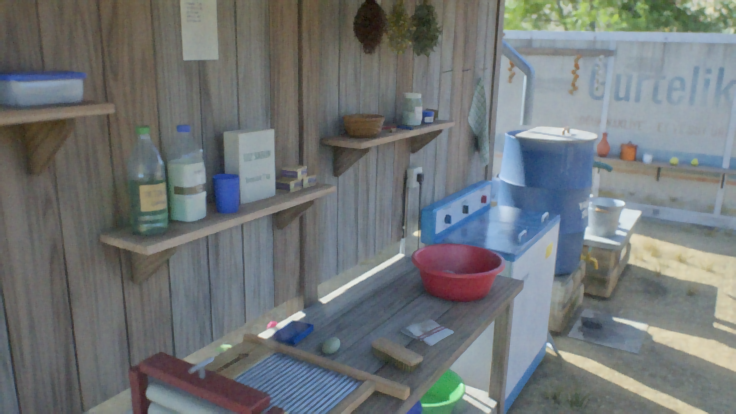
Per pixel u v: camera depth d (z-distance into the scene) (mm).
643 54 6299
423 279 2332
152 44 1478
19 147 1236
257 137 1715
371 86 2389
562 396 3122
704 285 4692
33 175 1271
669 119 6298
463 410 2522
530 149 3652
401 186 2744
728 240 5834
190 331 1741
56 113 1116
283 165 1991
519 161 3714
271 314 4021
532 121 7049
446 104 3028
